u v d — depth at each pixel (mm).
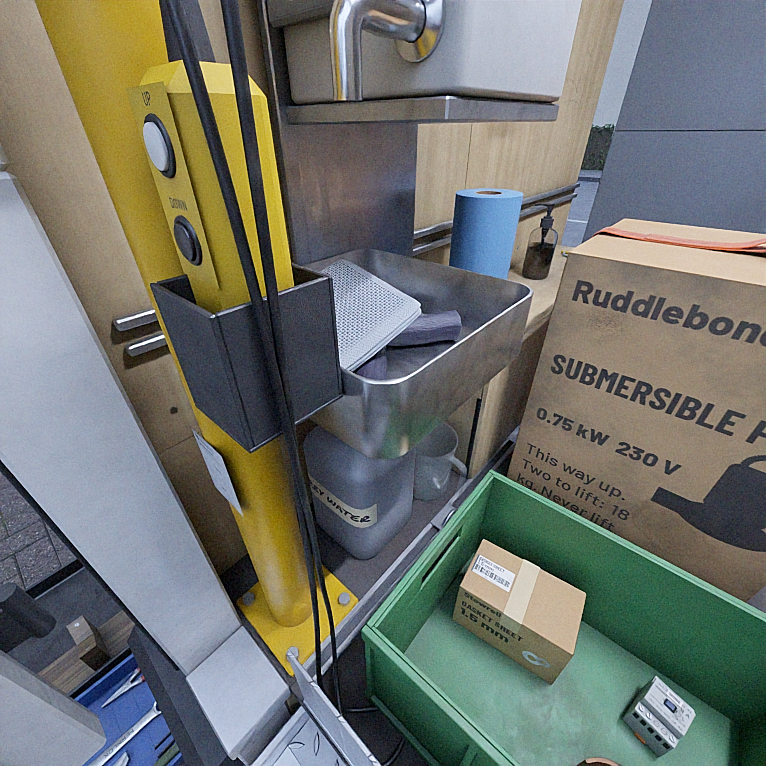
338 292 419
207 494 558
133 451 348
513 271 1046
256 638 567
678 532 600
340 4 232
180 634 489
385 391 277
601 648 545
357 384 282
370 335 378
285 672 531
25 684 381
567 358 598
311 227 499
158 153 177
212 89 163
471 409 719
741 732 465
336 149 482
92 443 318
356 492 556
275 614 553
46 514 324
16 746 387
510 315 385
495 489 575
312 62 364
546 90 393
